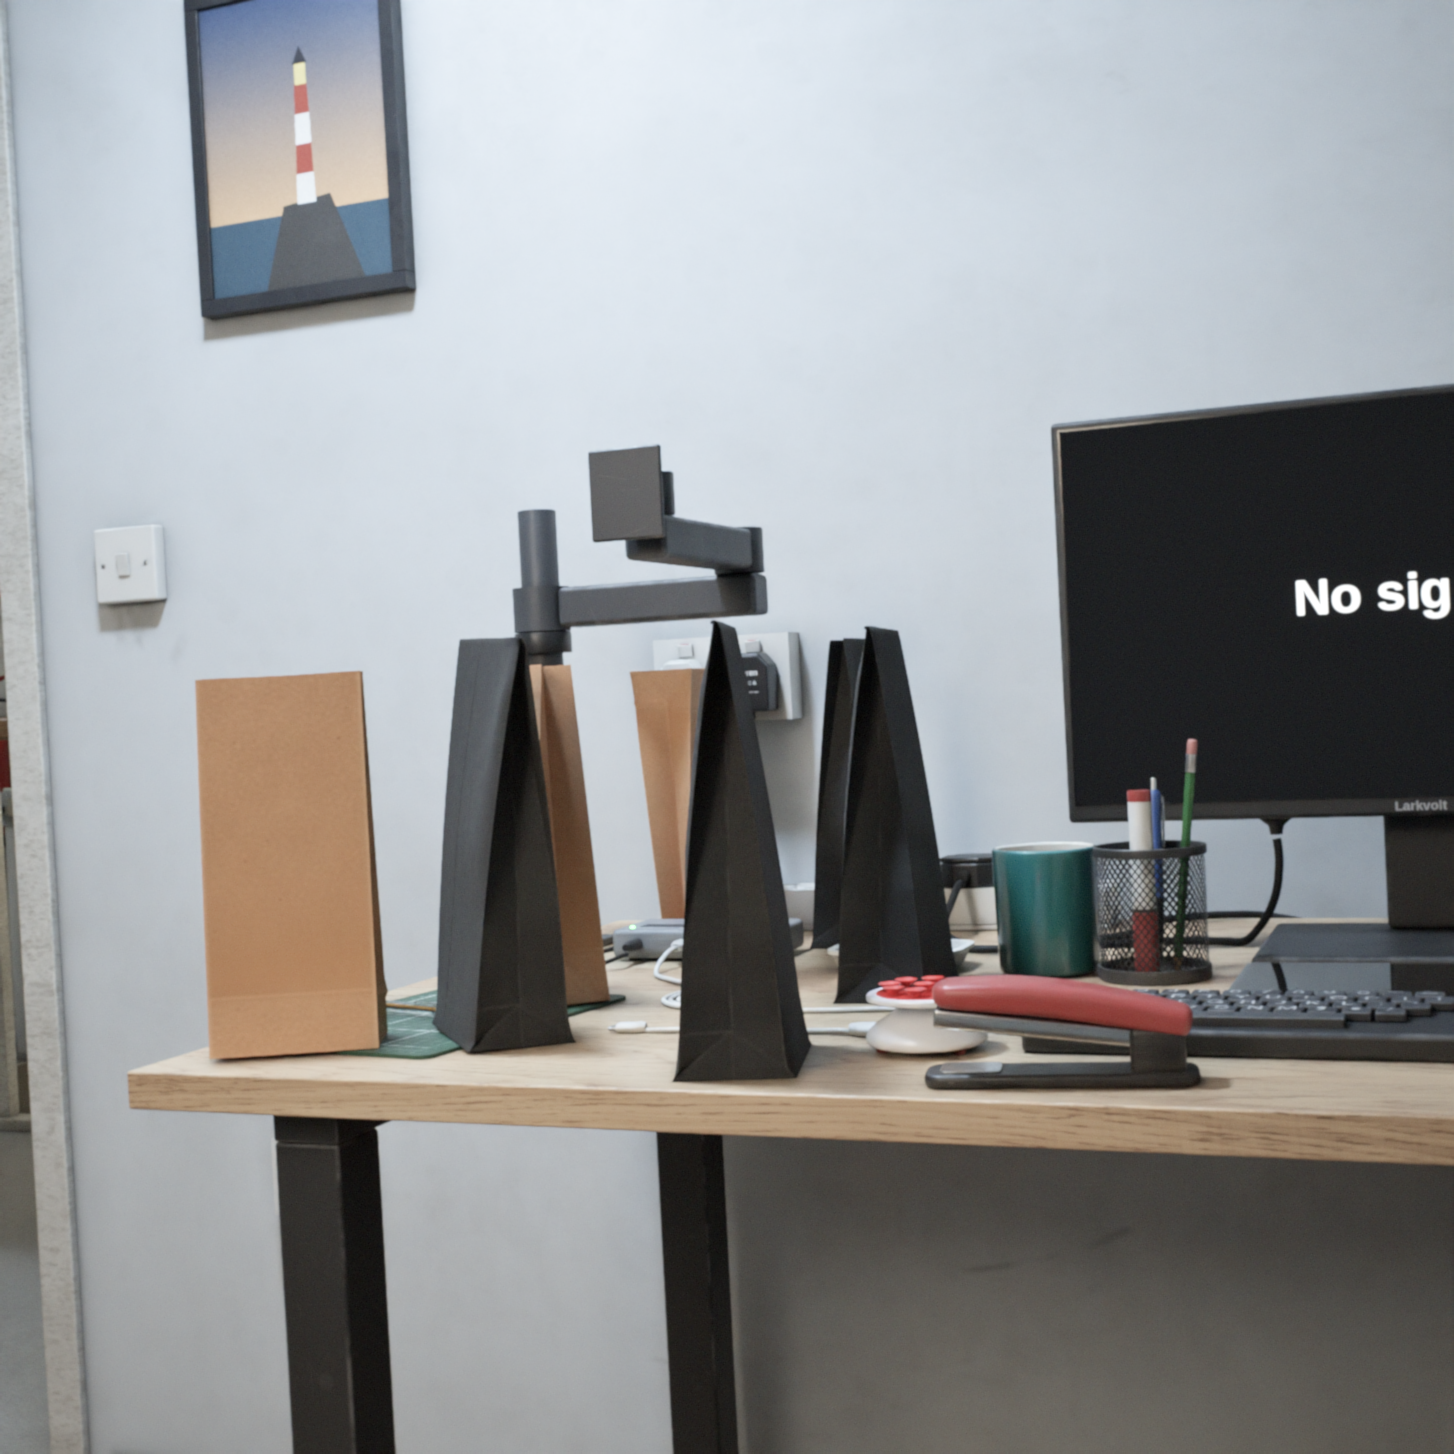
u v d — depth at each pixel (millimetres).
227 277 2094
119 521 2181
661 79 1910
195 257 2129
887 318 1830
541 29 1958
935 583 1822
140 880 2189
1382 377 1664
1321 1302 1712
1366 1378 1700
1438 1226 1672
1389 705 1424
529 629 1678
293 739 1235
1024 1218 1812
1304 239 1684
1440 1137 915
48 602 2224
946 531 1816
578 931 1375
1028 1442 1819
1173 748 1485
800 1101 1038
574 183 1950
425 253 2018
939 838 1830
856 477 1848
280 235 2066
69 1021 2235
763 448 1883
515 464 1987
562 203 1956
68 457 2205
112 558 2162
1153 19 1726
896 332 1828
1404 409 1412
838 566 1858
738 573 1628
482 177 1989
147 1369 2211
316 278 2051
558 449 1968
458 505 2014
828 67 1843
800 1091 1045
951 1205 1839
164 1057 2185
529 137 1967
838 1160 1881
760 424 1883
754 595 1608
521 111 1970
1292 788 1452
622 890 1959
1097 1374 1791
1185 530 1475
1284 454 1446
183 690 2156
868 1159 1869
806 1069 1105
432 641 2032
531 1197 2012
